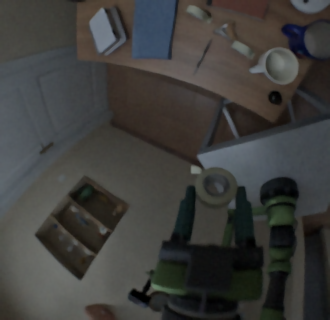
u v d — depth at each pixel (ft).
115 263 2.582
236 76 1.043
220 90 1.198
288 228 0.988
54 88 2.696
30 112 2.284
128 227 3.320
